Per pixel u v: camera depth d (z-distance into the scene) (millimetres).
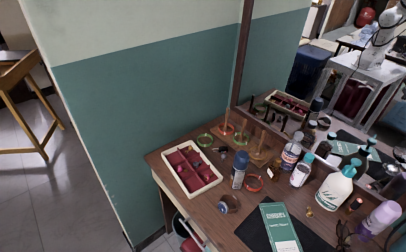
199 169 747
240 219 636
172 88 747
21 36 2023
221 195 697
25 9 399
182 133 914
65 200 1451
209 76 840
